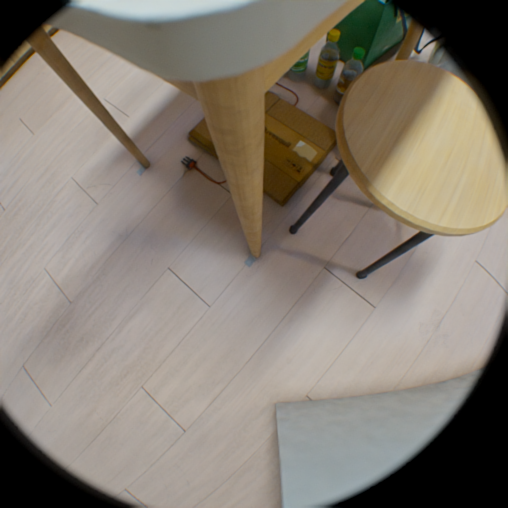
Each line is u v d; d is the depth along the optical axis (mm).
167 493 626
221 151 189
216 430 659
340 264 721
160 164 876
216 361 704
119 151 913
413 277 685
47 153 966
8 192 952
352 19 712
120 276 799
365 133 326
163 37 57
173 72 69
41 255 858
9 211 928
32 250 869
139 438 676
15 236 895
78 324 781
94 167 913
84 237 850
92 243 840
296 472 354
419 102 327
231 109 139
